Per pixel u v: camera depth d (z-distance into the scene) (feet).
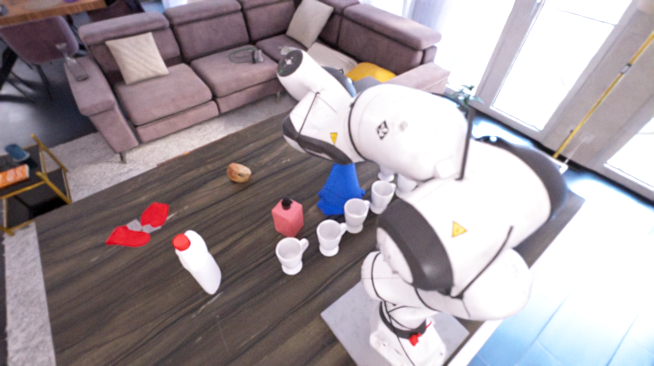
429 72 8.167
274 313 2.952
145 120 8.069
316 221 3.696
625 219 7.253
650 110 6.845
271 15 10.777
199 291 3.100
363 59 9.678
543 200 0.982
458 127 1.020
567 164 8.521
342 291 3.102
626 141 7.448
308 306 2.998
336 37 10.436
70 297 3.055
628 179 7.769
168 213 3.775
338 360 2.677
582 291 6.049
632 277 6.252
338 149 1.484
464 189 0.975
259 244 3.476
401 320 2.261
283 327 2.864
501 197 0.953
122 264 3.303
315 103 1.933
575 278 6.235
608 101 7.174
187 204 3.873
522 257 3.369
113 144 7.947
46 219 3.710
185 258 2.528
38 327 5.529
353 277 3.205
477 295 1.096
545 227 3.642
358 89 5.792
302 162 4.408
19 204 7.246
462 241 0.924
